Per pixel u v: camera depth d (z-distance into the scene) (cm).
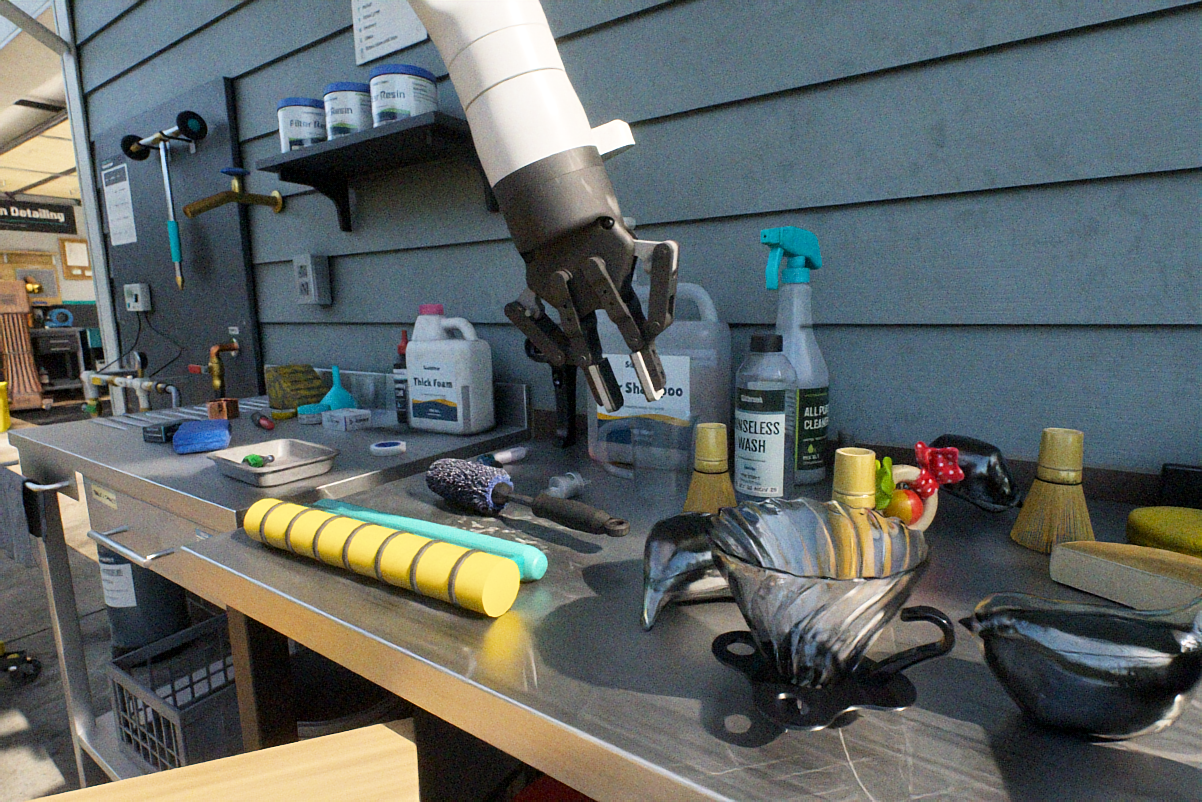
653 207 91.6
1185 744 30.4
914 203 73.1
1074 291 65.2
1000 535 57.0
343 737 41.9
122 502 91.3
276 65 141.3
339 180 128.9
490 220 110.2
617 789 31.2
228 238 158.4
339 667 117.7
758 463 62.6
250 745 63.1
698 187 87.3
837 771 29.2
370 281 132.5
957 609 43.8
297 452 89.8
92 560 267.5
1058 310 66.1
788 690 31.6
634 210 93.4
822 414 72.6
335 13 126.0
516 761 117.5
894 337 76.3
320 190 125.8
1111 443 65.2
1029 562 51.2
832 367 80.7
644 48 89.4
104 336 218.7
